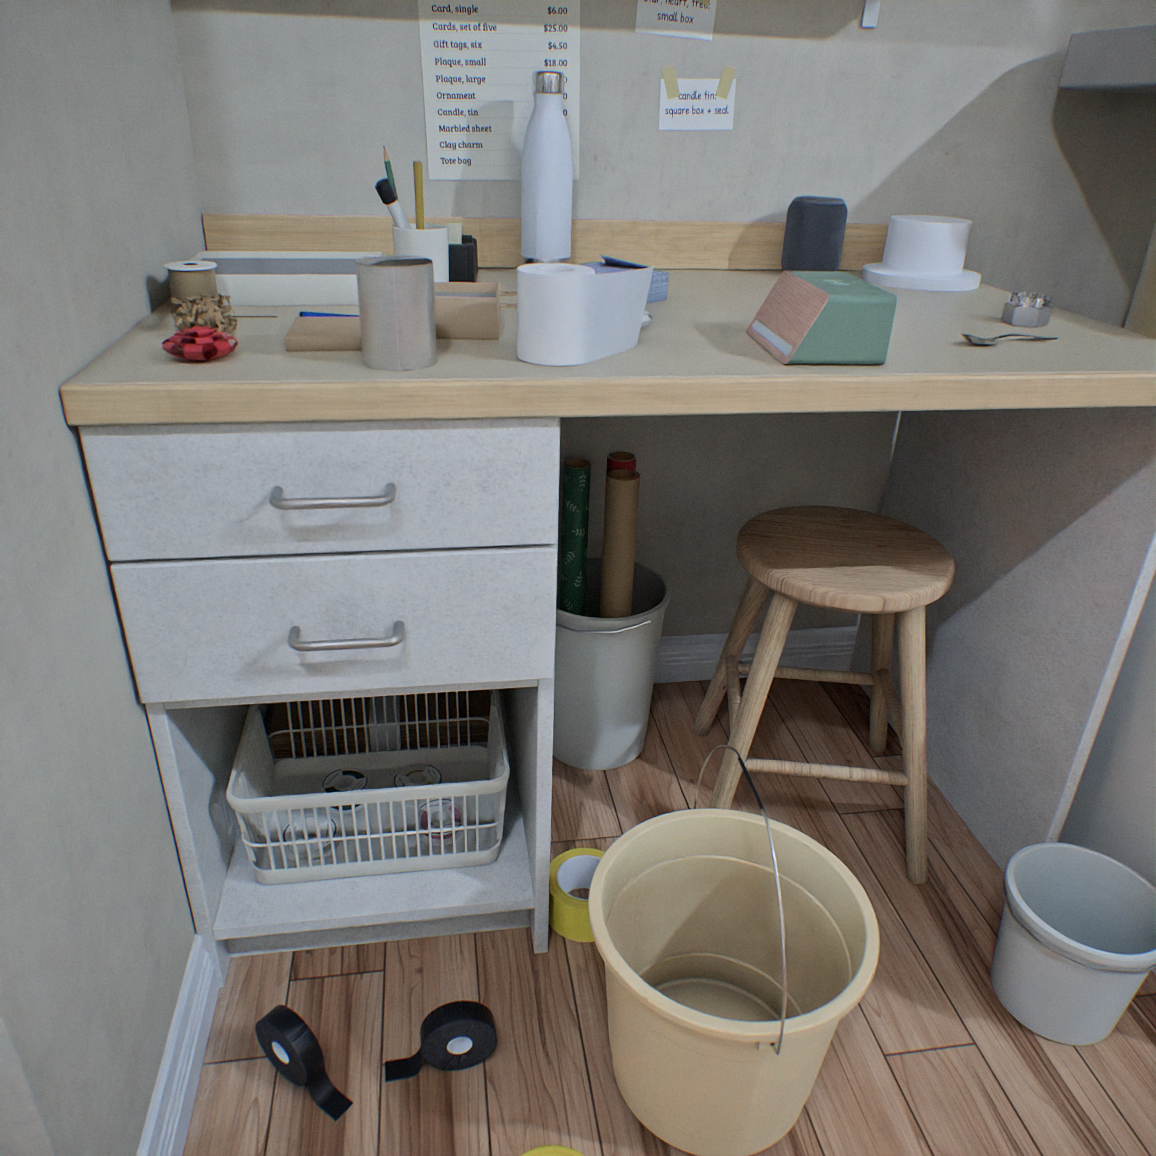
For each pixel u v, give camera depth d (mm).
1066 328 1084
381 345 811
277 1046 1014
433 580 889
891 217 1331
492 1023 1022
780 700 1708
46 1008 676
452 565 885
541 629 934
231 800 1061
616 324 880
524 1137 970
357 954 1171
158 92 1081
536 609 922
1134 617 1074
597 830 1386
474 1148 958
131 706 891
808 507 1377
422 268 793
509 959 1171
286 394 775
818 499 1634
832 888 982
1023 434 1242
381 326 803
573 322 838
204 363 824
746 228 1383
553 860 1246
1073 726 1169
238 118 1228
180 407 767
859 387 853
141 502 810
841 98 1333
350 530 852
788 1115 925
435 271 1078
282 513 835
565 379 813
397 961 1164
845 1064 1055
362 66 1222
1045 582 1210
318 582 872
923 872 1300
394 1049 1055
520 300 843
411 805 1272
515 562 894
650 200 1357
